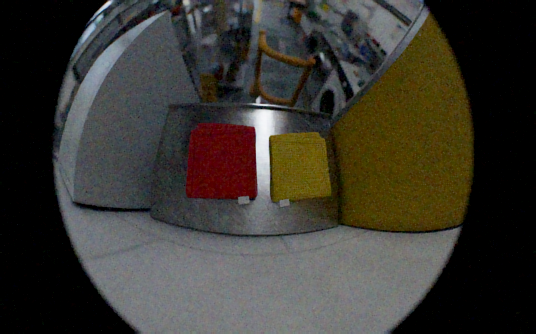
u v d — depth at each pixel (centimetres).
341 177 32.3
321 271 10.3
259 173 29.9
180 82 44.3
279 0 466.3
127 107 19.1
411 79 9.7
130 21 71.4
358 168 25.9
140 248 8.8
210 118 32.6
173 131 30.3
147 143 29.3
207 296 6.0
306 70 119.4
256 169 27.7
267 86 225.8
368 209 20.7
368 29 88.5
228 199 27.3
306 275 10.1
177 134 30.2
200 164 25.8
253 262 13.9
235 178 25.9
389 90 15.6
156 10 113.0
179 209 25.0
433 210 5.3
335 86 132.8
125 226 11.7
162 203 24.6
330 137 35.1
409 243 6.7
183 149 29.3
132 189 22.0
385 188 17.1
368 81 21.0
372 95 20.6
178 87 43.6
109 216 10.7
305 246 18.9
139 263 6.0
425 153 8.7
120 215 14.5
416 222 8.1
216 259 13.5
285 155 30.7
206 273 9.7
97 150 10.6
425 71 6.0
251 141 28.1
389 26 61.9
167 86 35.8
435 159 6.5
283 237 25.2
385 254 8.2
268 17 348.1
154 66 25.9
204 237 21.4
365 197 22.3
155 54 24.3
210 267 11.1
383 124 18.4
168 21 22.8
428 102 7.1
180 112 32.2
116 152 16.8
